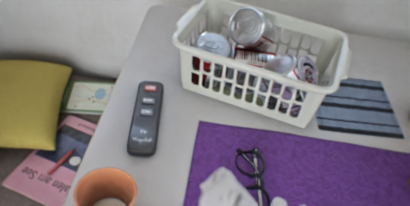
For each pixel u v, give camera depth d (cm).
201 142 65.2
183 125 67.7
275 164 63.5
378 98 78.3
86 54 115.5
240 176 61.1
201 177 60.2
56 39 113.1
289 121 70.0
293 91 65.9
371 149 68.0
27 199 86.6
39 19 109.1
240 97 73.9
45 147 92.8
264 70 63.0
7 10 108.3
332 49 75.1
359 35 94.6
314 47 88.9
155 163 61.4
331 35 74.2
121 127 66.0
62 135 99.6
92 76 121.0
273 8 99.1
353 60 86.9
